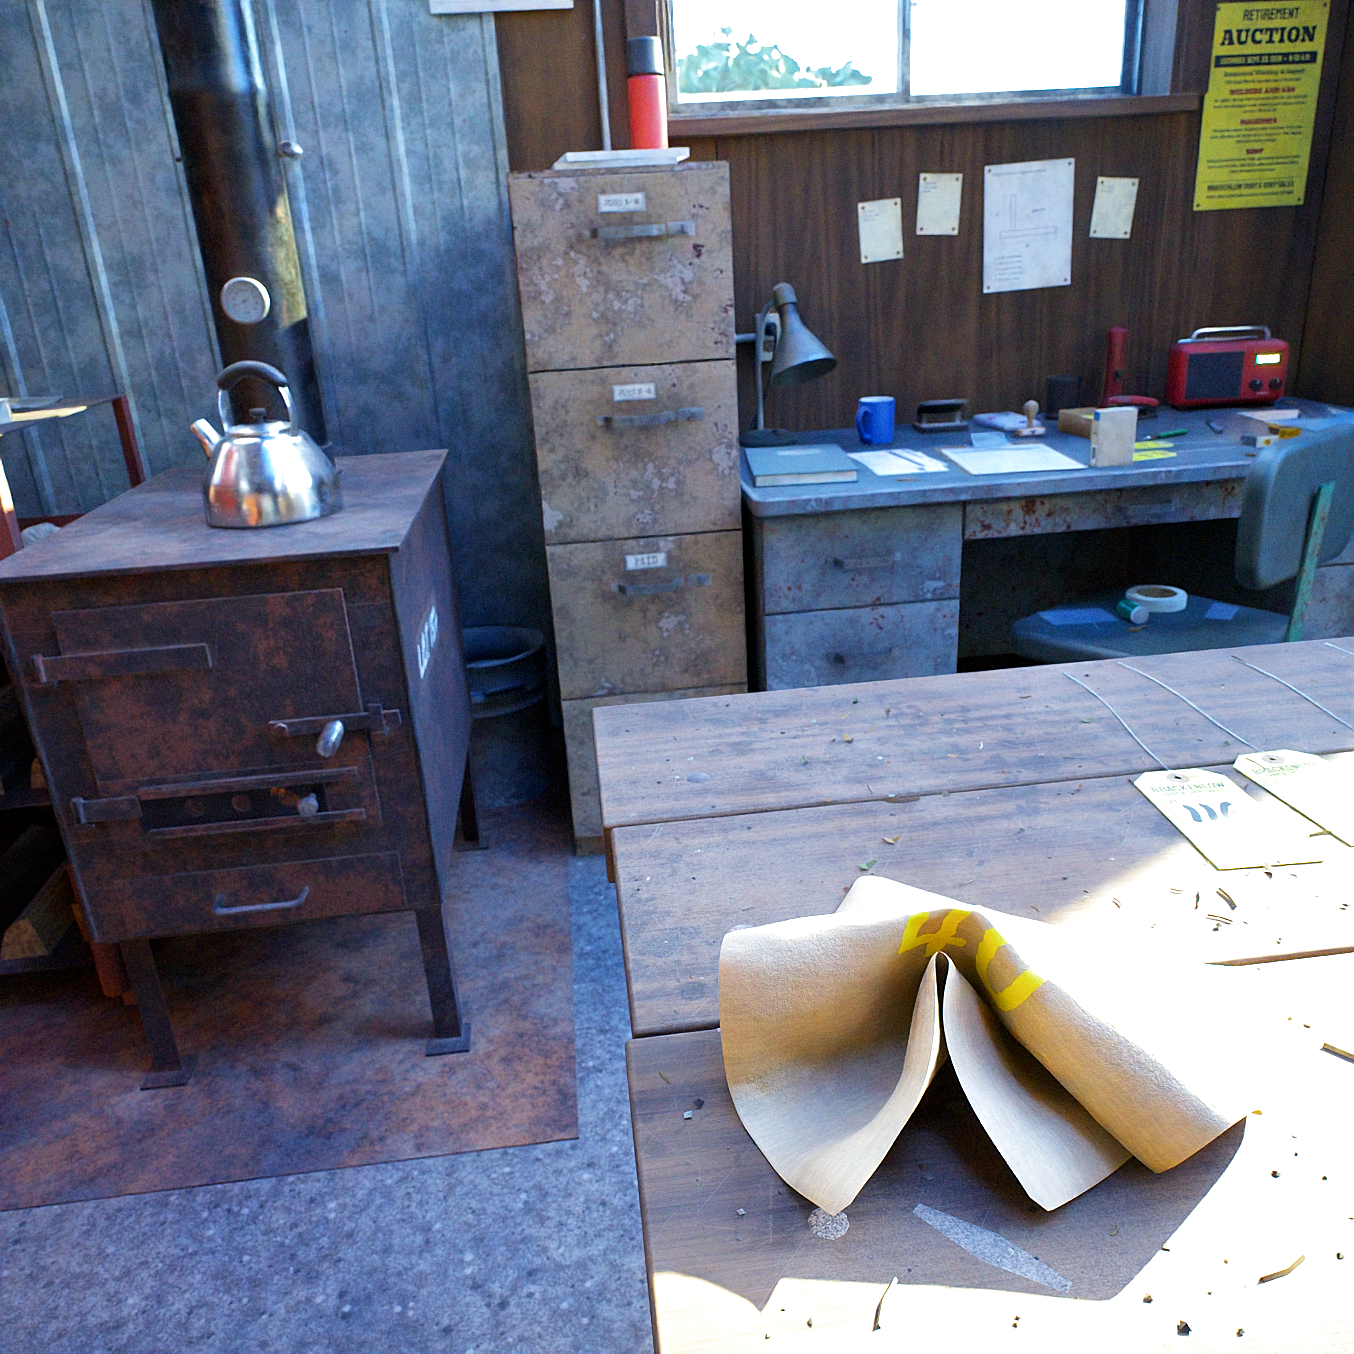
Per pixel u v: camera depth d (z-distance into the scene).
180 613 1.453
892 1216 0.410
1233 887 0.600
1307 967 0.532
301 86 2.369
